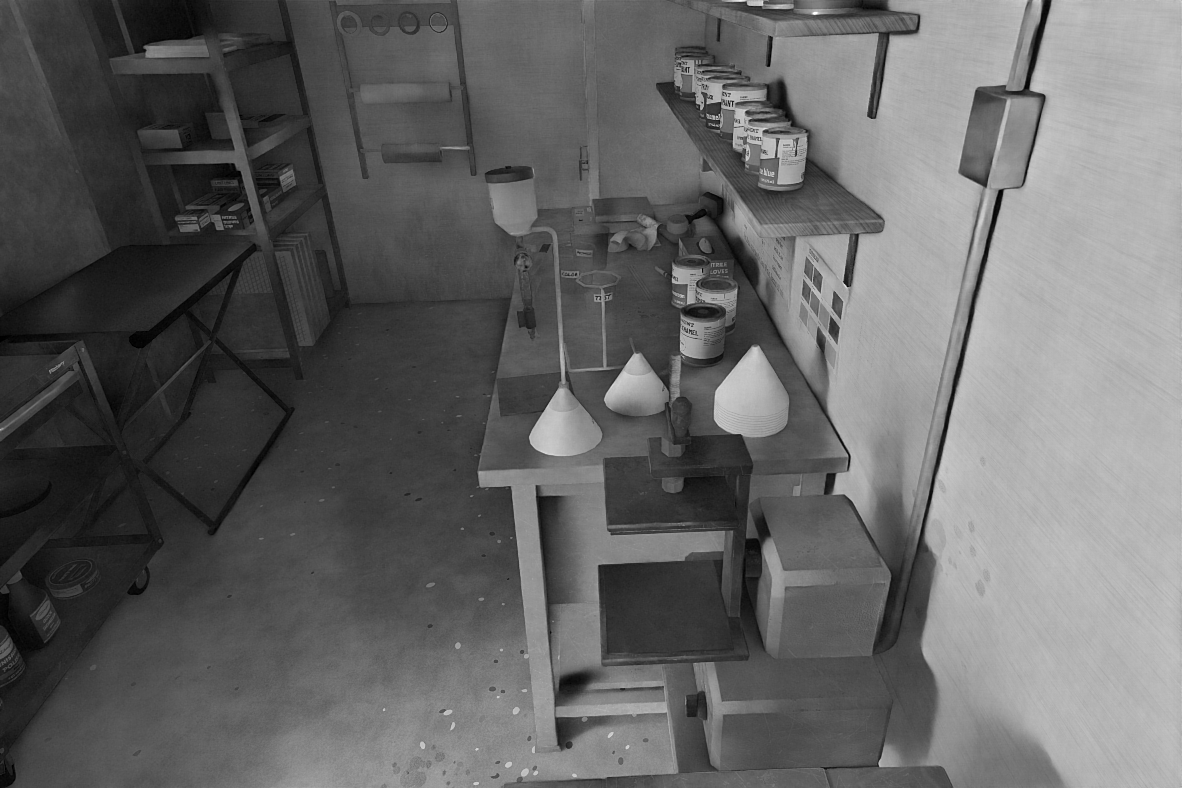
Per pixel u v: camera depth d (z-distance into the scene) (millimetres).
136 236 3263
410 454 3123
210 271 2778
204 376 3765
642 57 2921
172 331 3501
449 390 3596
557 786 822
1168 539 672
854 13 1178
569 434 1484
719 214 2676
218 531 2726
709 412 1612
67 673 2198
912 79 1137
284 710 2055
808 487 1550
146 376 3287
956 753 1088
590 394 1696
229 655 2228
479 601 2379
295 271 3610
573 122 4123
